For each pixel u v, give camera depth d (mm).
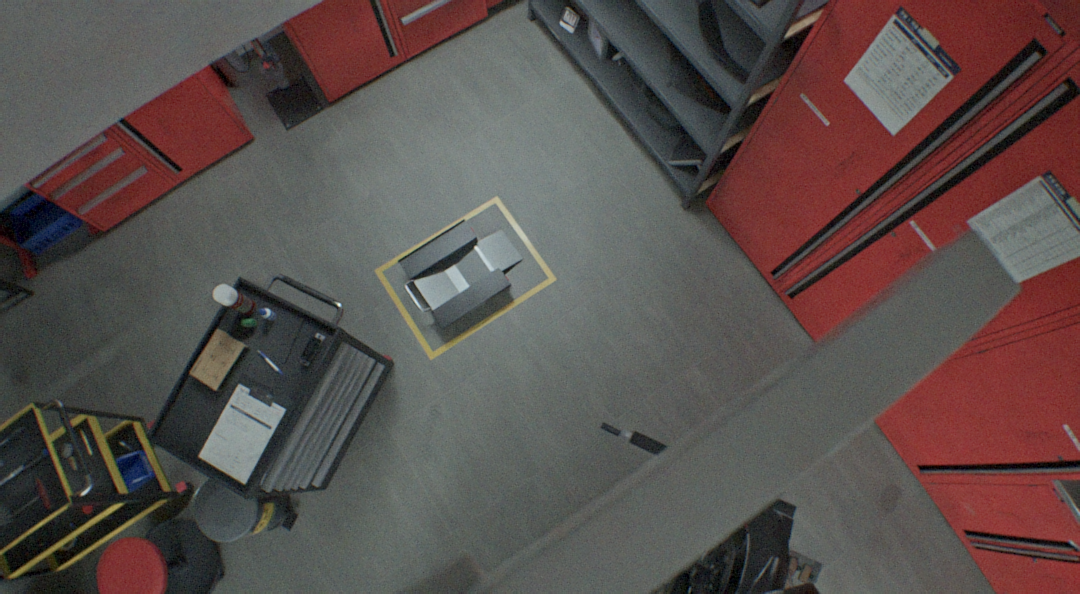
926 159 1732
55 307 3069
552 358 2999
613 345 3016
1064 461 1849
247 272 3119
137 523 2776
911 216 1926
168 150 2962
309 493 2825
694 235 3173
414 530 2784
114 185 2906
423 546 2765
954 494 2569
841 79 1855
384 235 3172
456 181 3255
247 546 2757
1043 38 1195
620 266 3127
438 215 3202
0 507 1968
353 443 2889
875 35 1634
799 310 2941
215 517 2416
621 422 2916
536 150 3305
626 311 3063
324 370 2100
